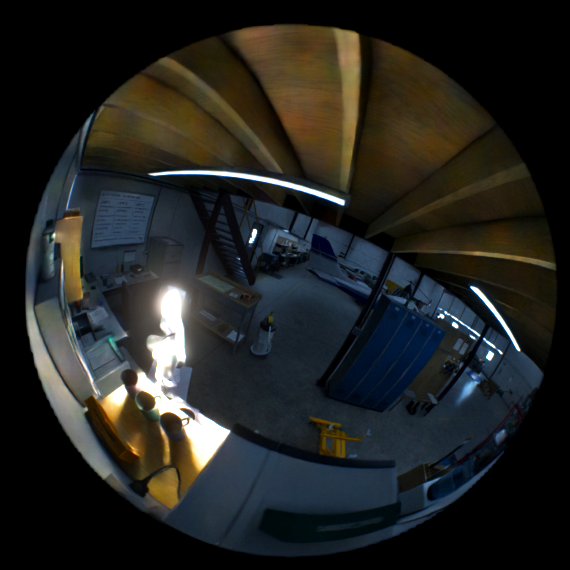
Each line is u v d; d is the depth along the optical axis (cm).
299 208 211.5
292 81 22.5
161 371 52.0
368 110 28.3
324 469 20.6
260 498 11.3
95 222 97.2
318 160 87.7
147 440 21.2
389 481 14.6
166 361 54.2
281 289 685.8
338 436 124.6
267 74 18.7
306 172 115.4
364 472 19.2
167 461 19.0
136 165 95.2
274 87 26.9
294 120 50.0
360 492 13.2
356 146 46.1
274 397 207.5
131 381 35.3
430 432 159.2
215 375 202.2
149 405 33.7
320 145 68.1
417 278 2048.6
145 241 221.0
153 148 68.1
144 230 206.8
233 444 22.1
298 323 461.4
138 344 167.9
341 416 202.4
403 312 183.6
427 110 12.4
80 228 33.3
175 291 79.0
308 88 25.5
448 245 72.7
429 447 121.3
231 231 339.3
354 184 102.8
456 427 149.0
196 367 198.0
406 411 226.4
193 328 270.0
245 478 15.2
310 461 22.8
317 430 169.7
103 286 126.8
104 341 67.9
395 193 83.4
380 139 42.4
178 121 34.7
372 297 215.1
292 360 304.2
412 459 107.0
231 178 148.1
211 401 160.3
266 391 213.2
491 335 641.8
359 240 2169.4
